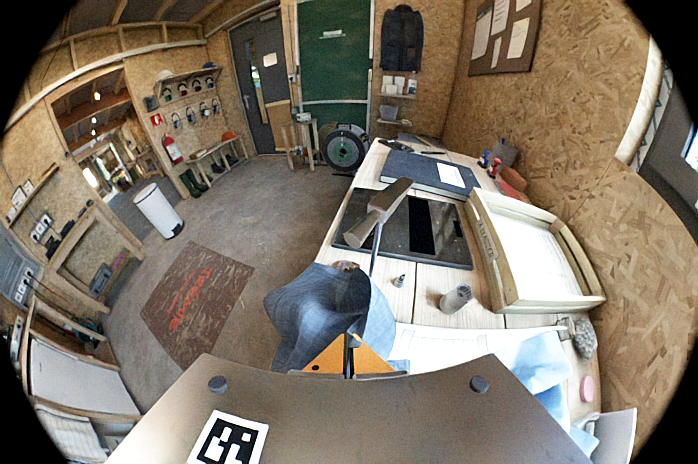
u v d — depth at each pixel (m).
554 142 0.261
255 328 0.813
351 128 1.499
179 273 1.010
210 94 1.546
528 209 0.281
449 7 0.539
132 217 1.652
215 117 1.823
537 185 0.366
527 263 0.224
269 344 0.760
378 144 0.616
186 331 0.721
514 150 0.426
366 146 1.647
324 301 0.159
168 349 0.605
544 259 0.226
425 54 1.007
